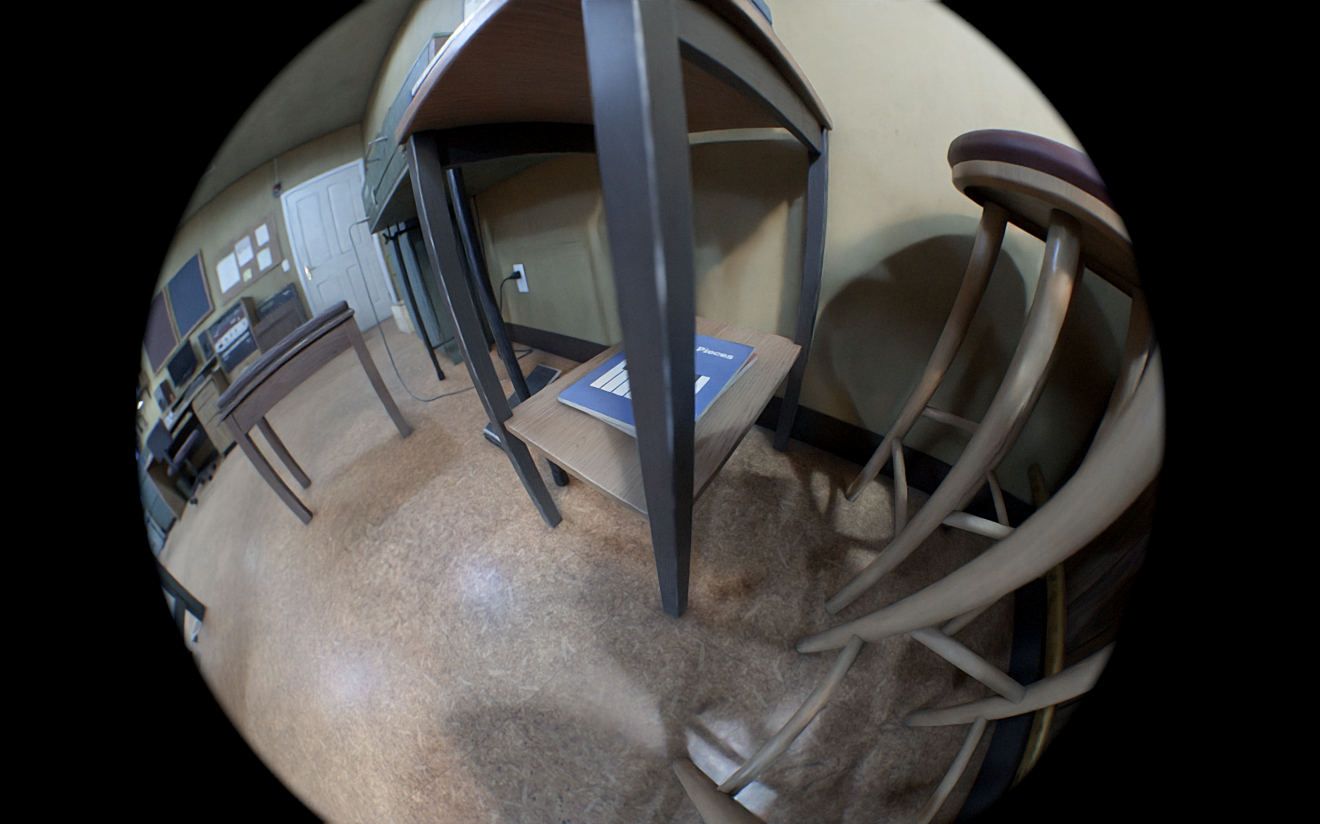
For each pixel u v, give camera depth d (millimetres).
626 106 78
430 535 578
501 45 78
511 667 376
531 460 488
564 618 450
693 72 164
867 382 540
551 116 253
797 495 605
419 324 971
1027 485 334
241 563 365
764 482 642
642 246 119
